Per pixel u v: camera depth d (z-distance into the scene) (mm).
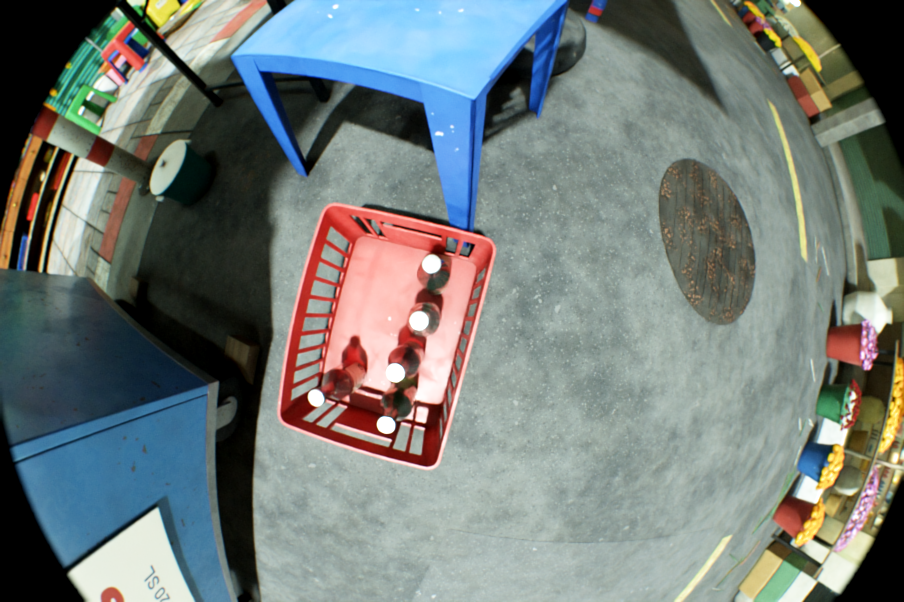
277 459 617
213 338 603
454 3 220
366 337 619
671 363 684
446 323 630
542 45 405
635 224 673
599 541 679
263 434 615
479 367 649
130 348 285
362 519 633
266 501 613
